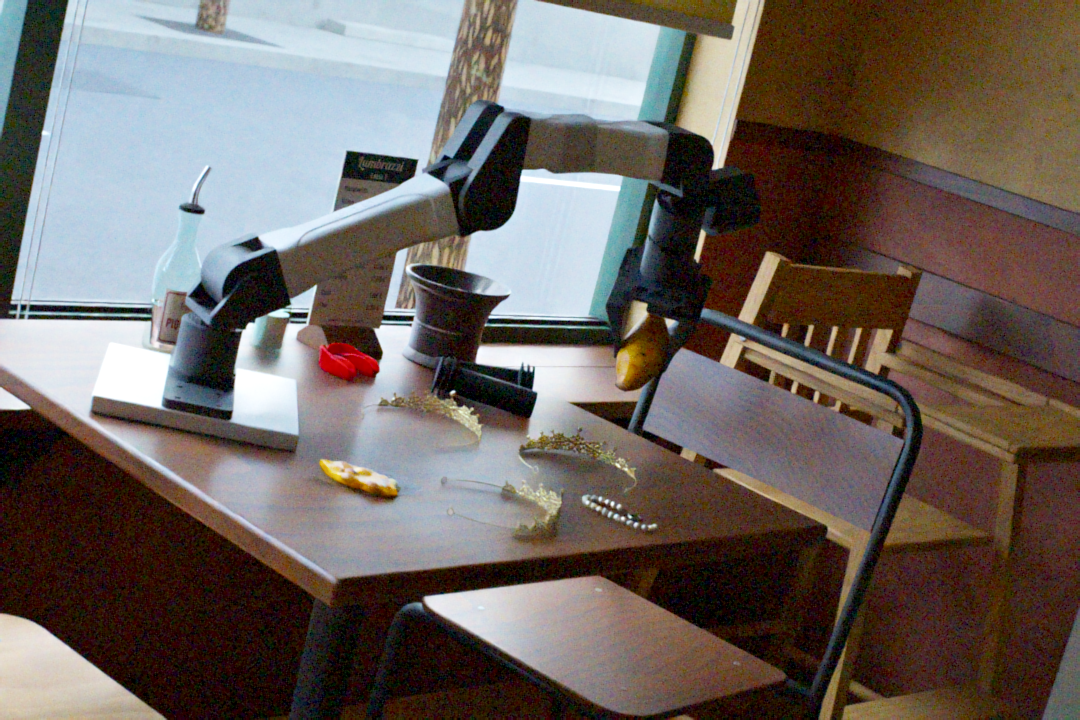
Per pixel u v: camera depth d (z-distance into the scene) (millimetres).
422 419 2084
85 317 2525
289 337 2295
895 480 2396
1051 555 3042
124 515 2520
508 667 2298
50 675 1908
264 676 2794
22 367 1907
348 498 1761
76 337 2065
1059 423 2768
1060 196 3040
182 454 1766
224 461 1776
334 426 1976
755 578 3462
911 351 3074
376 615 2918
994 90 3126
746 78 3115
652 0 2936
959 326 3152
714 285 3228
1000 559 2922
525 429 2146
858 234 3313
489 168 1961
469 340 2320
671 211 2114
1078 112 3017
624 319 2209
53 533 2448
